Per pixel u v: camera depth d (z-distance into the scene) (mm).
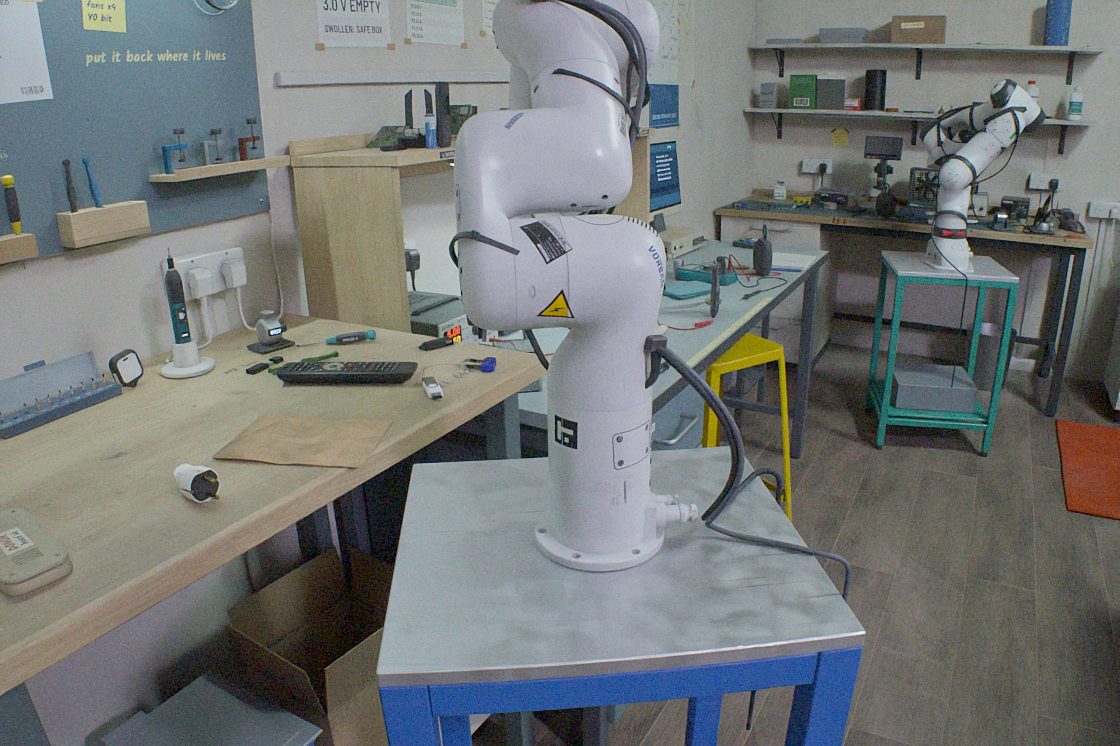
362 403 1013
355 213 1358
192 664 1386
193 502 760
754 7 3704
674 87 2952
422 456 1500
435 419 961
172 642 1341
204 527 713
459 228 638
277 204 1422
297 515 778
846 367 3684
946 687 1621
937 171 3370
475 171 625
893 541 2216
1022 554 2097
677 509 727
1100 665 1631
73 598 598
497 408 1180
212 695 1178
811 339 2612
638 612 632
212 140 1253
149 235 1199
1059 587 1932
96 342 1146
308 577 1414
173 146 1147
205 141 1203
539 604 647
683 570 688
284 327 1261
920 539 2216
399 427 936
